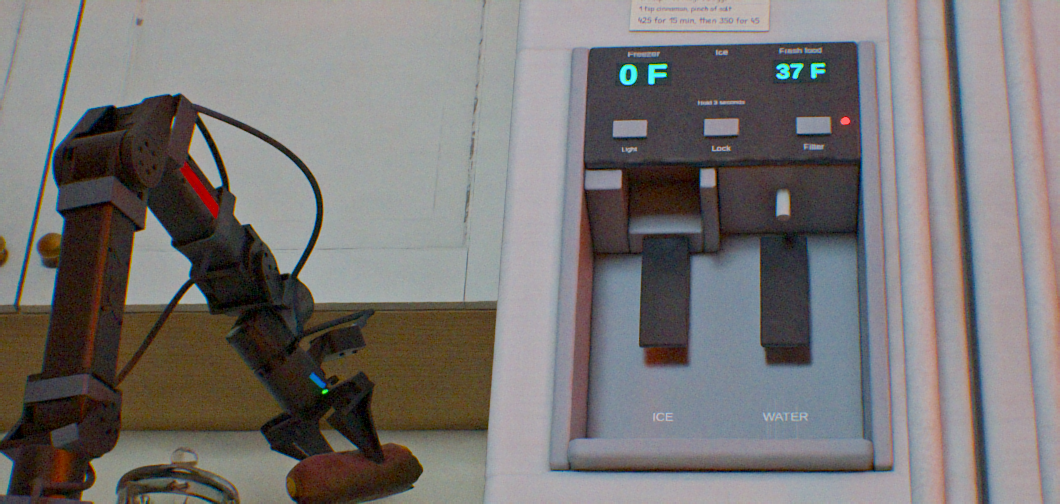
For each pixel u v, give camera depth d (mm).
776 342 1764
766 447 1595
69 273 1831
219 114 1975
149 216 2425
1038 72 1786
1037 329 1576
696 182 1858
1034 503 1570
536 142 1803
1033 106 1689
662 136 1784
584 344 1769
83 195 1859
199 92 2518
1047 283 1596
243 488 2578
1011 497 1575
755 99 1795
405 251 2359
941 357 1646
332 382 2152
